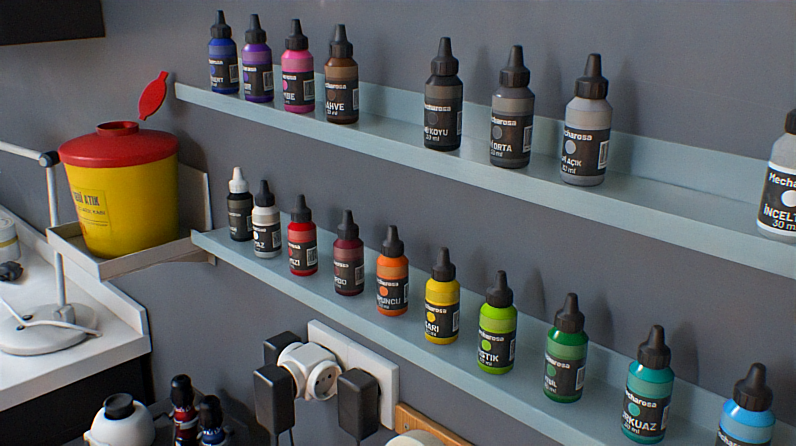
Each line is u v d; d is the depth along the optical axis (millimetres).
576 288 598
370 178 752
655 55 500
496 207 638
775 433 507
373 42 697
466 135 642
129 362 1297
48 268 1552
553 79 563
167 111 1036
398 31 669
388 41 682
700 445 553
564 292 608
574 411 634
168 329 1237
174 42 971
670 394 510
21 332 1257
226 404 1146
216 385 1155
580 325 547
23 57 1406
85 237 975
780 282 478
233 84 801
